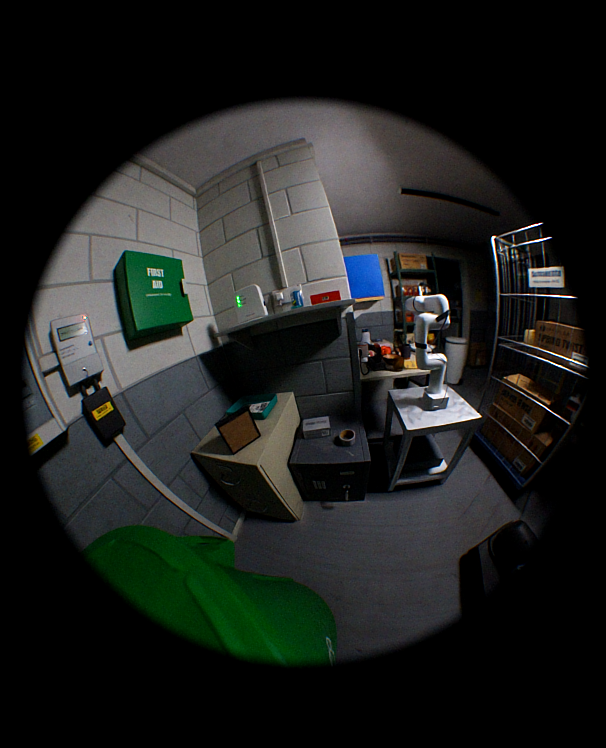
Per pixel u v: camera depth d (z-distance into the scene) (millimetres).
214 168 300
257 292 648
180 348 618
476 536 272
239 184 435
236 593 82
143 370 419
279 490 604
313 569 465
